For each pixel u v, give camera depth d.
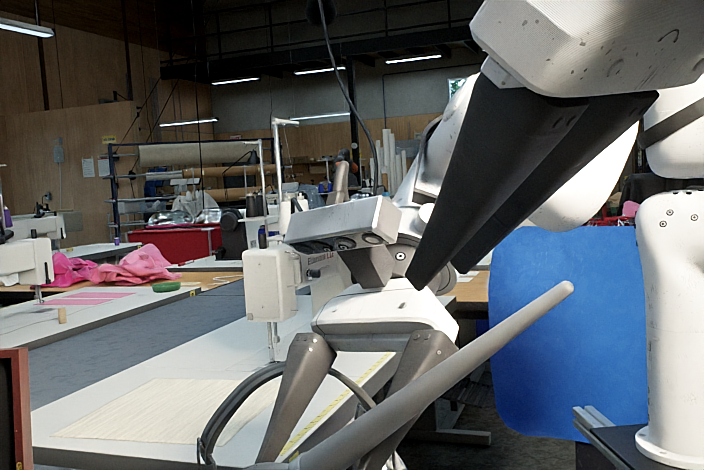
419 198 0.508
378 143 7.712
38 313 2.140
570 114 0.214
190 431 1.025
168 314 2.091
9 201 10.967
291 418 0.480
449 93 15.519
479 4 15.050
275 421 0.471
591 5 0.180
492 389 3.445
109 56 14.004
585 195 0.496
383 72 15.967
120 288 2.570
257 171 8.879
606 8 0.179
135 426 1.062
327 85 16.484
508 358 1.418
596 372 1.327
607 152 0.521
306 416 1.062
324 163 16.707
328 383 1.225
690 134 0.734
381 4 15.816
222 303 2.223
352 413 1.151
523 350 1.409
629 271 1.304
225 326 1.768
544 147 0.224
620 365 1.298
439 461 2.634
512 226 0.288
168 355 1.502
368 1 15.916
